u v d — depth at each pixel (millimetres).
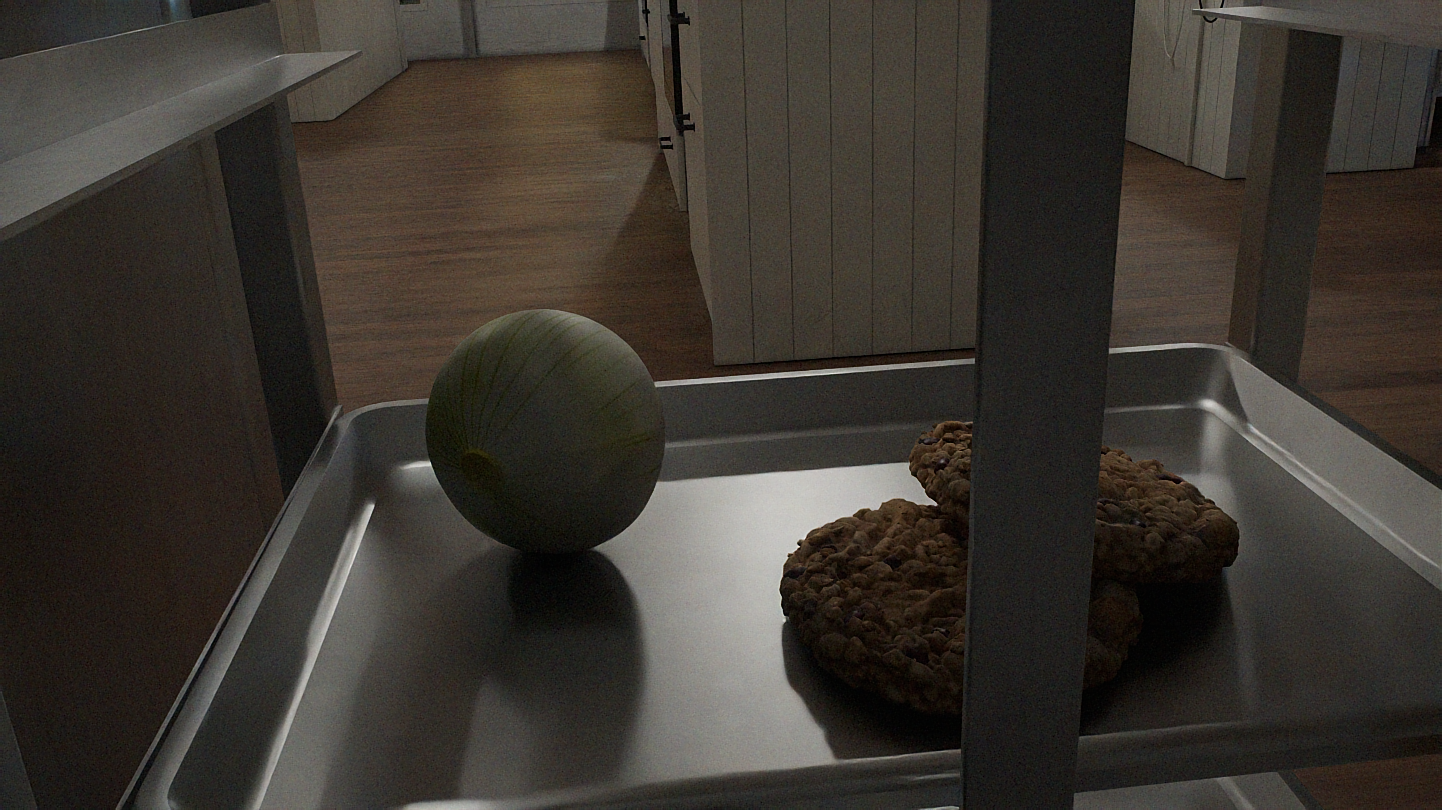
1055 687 244
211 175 638
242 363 669
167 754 303
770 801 283
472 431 402
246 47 437
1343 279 2707
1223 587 403
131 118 318
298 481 467
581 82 6853
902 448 520
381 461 519
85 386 474
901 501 427
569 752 336
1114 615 355
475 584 425
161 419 548
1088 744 292
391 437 523
